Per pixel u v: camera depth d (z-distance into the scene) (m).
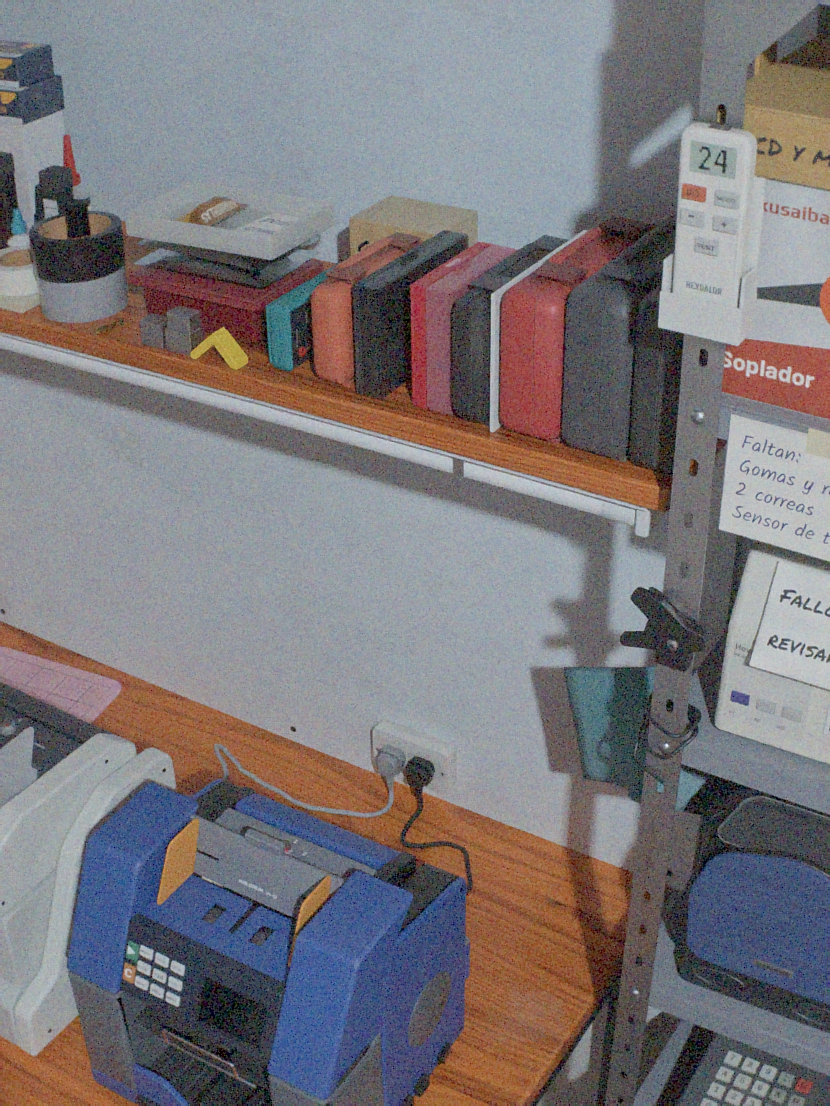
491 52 1.498
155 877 1.527
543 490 1.383
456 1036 1.701
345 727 2.110
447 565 1.856
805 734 1.324
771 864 1.410
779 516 1.202
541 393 1.324
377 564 1.919
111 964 1.518
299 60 1.626
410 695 2.006
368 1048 1.454
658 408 1.267
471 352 1.343
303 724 2.156
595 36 1.428
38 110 1.728
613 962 1.818
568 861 1.971
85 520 2.196
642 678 1.544
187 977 1.473
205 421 1.958
